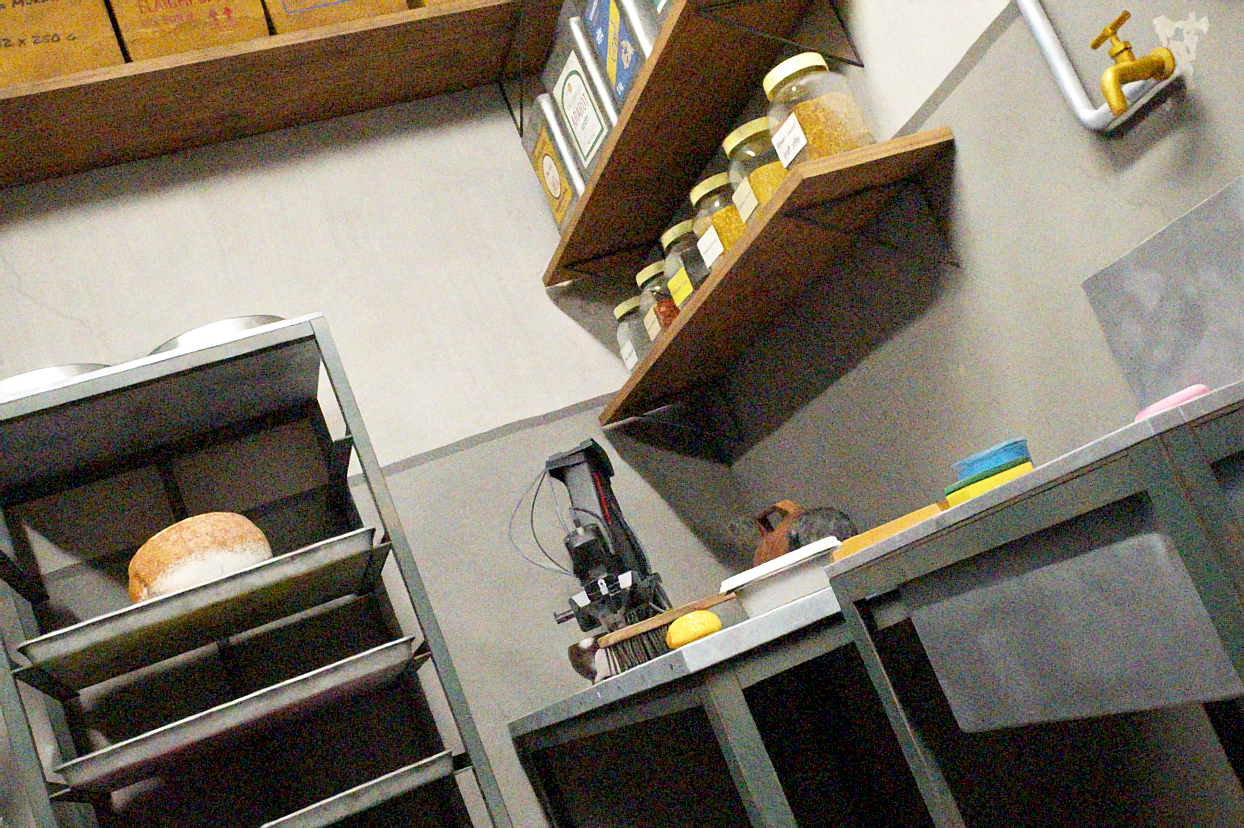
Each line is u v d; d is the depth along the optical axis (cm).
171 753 178.5
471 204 261.4
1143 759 166.3
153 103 228.6
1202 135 127.6
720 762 240.2
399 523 189.9
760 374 233.3
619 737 236.5
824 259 194.5
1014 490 95.2
